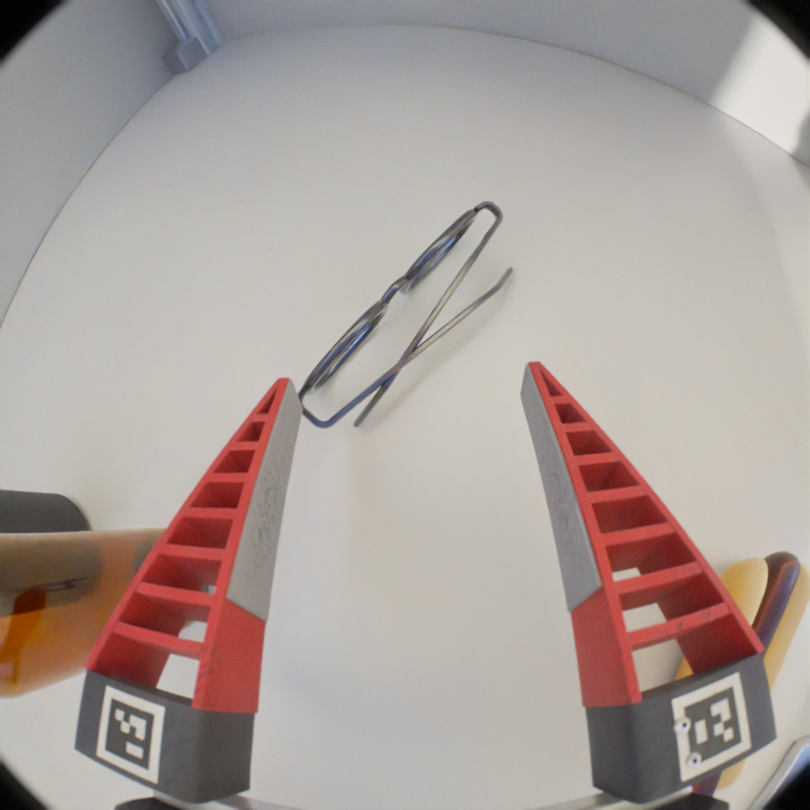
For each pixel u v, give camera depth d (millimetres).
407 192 209
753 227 180
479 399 179
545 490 107
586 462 91
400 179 212
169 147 258
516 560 162
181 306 212
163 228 231
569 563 86
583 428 100
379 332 192
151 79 283
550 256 190
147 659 73
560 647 151
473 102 223
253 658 78
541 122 213
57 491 200
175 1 210
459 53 241
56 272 247
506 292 188
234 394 195
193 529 92
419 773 142
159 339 209
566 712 142
